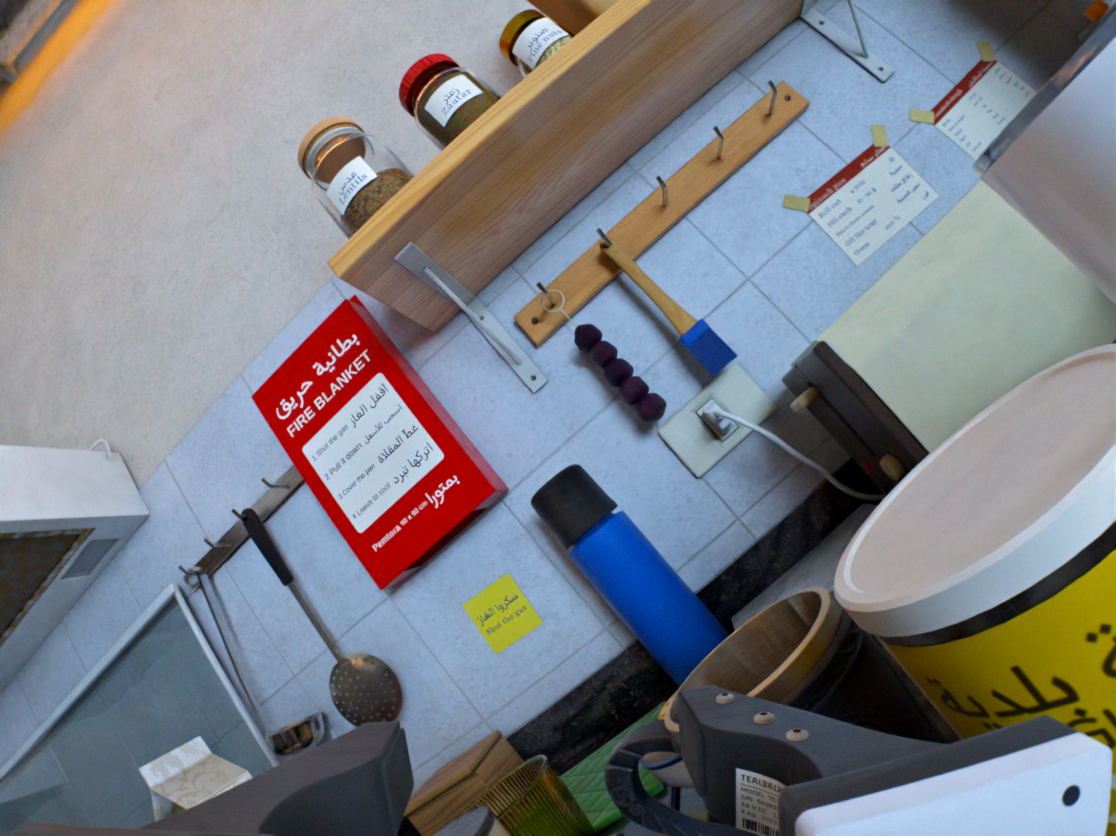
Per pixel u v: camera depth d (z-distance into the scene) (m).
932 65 0.671
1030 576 0.100
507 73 0.813
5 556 0.670
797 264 0.686
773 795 0.097
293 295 0.848
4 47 0.960
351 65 0.880
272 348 0.837
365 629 0.756
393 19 0.874
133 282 0.936
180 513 0.846
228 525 0.822
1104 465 0.095
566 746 0.661
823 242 0.682
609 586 0.588
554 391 0.735
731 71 0.731
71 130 1.044
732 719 0.109
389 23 0.875
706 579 0.669
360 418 0.718
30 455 0.718
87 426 0.926
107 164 0.997
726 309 0.699
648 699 0.648
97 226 0.980
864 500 0.619
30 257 1.025
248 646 0.794
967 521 0.128
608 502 0.615
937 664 0.123
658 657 0.577
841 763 0.083
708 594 0.646
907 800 0.058
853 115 0.688
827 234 0.681
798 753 0.091
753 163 0.711
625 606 0.582
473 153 0.535
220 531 0.825
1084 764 0.057
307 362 0.745
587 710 0.662
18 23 0.946
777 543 0.636
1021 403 0.160
